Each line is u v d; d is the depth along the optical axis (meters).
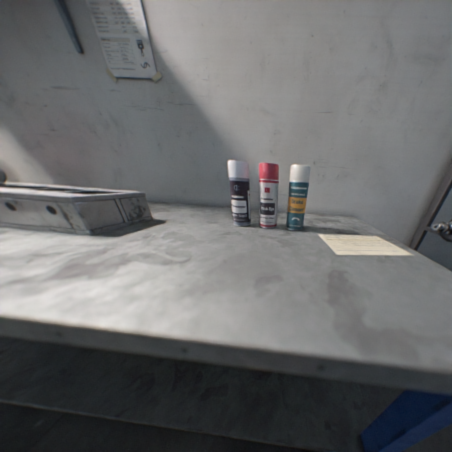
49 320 0.149
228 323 0.159
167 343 0.148
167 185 0.771
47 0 0.514
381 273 0.272
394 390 0.759
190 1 0.489
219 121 0.629
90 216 0.339
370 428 0.412
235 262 0.275
